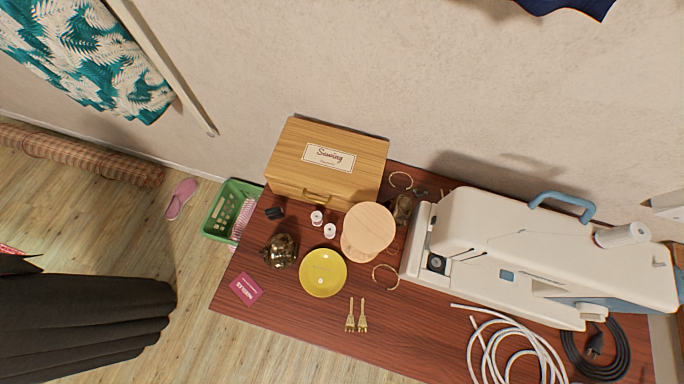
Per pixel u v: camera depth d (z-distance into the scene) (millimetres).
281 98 647
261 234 635
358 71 504
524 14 342
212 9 475
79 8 482
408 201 581
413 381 1183
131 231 1348
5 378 667
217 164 1232
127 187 1433
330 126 692
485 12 353
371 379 1176
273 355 1187
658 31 317
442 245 423
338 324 574
